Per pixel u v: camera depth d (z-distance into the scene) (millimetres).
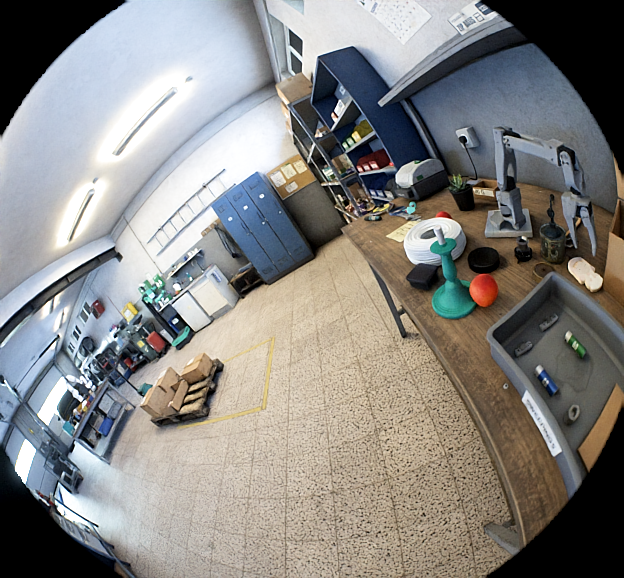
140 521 738
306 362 1832
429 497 521
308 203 3904
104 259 3686
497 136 211
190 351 3745
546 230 211
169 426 2030
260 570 393
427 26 222
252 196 3343
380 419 1048
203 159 3414
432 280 416
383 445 902
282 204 3744
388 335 1548
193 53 1074
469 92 388
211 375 2285
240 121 3118
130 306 4714
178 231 3954
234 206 3404
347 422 1151
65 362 5889
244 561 461
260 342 2559
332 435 1124
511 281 279
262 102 2955
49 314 3029
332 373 1566
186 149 3276
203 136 3191
